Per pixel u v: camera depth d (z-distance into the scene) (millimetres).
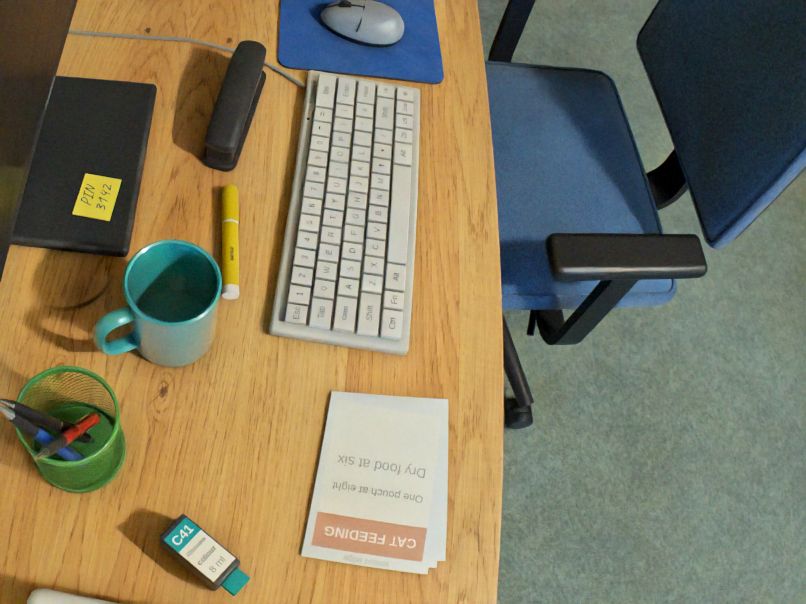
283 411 702
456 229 818
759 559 1194
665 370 1466
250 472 668
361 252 778
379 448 675
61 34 794
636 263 861
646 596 1185
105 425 689
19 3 630
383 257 777
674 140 1119
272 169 860
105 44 964
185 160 865
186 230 814
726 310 1544
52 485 657
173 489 658
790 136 833
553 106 1272
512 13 1312
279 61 949
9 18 608
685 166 1079
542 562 1248
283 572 615
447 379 719
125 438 685
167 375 722
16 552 619
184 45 965
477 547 622
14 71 639
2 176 634
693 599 1167
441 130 896
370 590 603
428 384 717
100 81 911
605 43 2033
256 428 693
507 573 1240
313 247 780
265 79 928
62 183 828
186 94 920
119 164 843
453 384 716
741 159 932
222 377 722
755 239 1656
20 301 763
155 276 735
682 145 1087
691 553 1225
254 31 981
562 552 1256
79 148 855
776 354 1471
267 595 603
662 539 1250
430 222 823
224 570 580
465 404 704
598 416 1415
